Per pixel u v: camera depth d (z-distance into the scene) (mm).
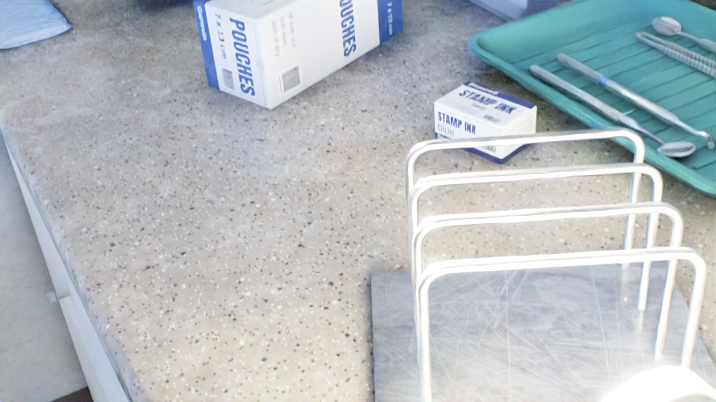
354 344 483
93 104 735
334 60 745
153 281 541
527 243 543
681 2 764
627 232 492
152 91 746
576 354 456
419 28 808
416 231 411
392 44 785
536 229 554
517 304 490
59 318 1504
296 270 539
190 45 816
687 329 400
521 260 378
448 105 627
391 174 616
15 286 1434
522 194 585
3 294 1430
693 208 559
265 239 567
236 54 700
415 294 431
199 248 564
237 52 698
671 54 715
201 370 476
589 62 723
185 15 874
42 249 1360
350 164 631
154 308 520
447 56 758
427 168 619
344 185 610
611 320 474
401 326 483
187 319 510
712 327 473
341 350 480
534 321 478
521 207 574
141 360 486
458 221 406
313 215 584
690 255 375
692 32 749
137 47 821
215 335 498
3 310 1444
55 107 736
